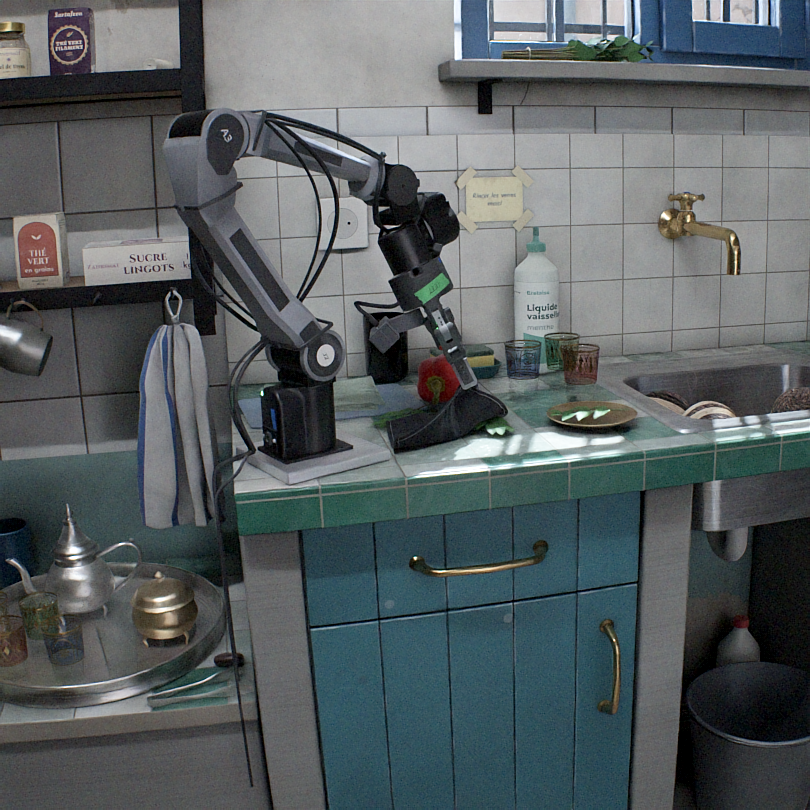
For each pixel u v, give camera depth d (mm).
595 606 1242
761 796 1492
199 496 1341
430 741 1218
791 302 1808
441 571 1127
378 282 1585
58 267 1318
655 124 1673
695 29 1718
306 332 1090
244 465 1147
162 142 1457
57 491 1518
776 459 1231
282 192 1513
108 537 1557
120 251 1330
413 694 1196
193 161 967
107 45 1402
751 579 1930
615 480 1171
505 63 1494
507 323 1660
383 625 1165
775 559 1824
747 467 1220
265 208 1511
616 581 1242
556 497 1154
